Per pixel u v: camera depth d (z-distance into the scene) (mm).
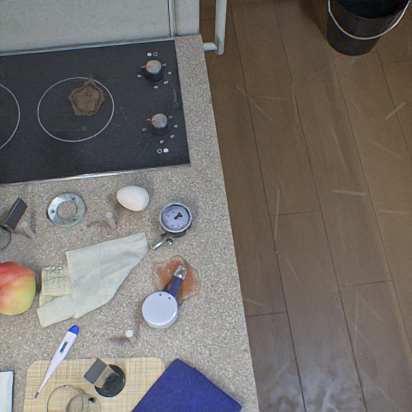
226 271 914
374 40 2135
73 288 886
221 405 810
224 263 919
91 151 998
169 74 1066
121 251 923
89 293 883
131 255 917
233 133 2077
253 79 2176
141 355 859
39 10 1014
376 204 1962
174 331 874
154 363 851
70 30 1070
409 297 1828
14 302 830
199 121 1030
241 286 1840
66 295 877
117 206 960
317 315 1802
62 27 1060
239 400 833
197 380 827
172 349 862
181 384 824
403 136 2075
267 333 1778
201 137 1016
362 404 1693
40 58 1080
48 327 875
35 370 846
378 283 1846
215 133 1020
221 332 873
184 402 811
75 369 847
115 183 978
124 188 929
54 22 1046
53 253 925
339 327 1787
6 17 1019
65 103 1039
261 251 1889
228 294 898
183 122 1023
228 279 908
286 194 1976
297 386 1713
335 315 1802
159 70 1041
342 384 1716
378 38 2143
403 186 1991
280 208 1954
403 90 2159
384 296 1828
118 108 1035
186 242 934
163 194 969
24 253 925
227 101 2134
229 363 854
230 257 923
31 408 824
